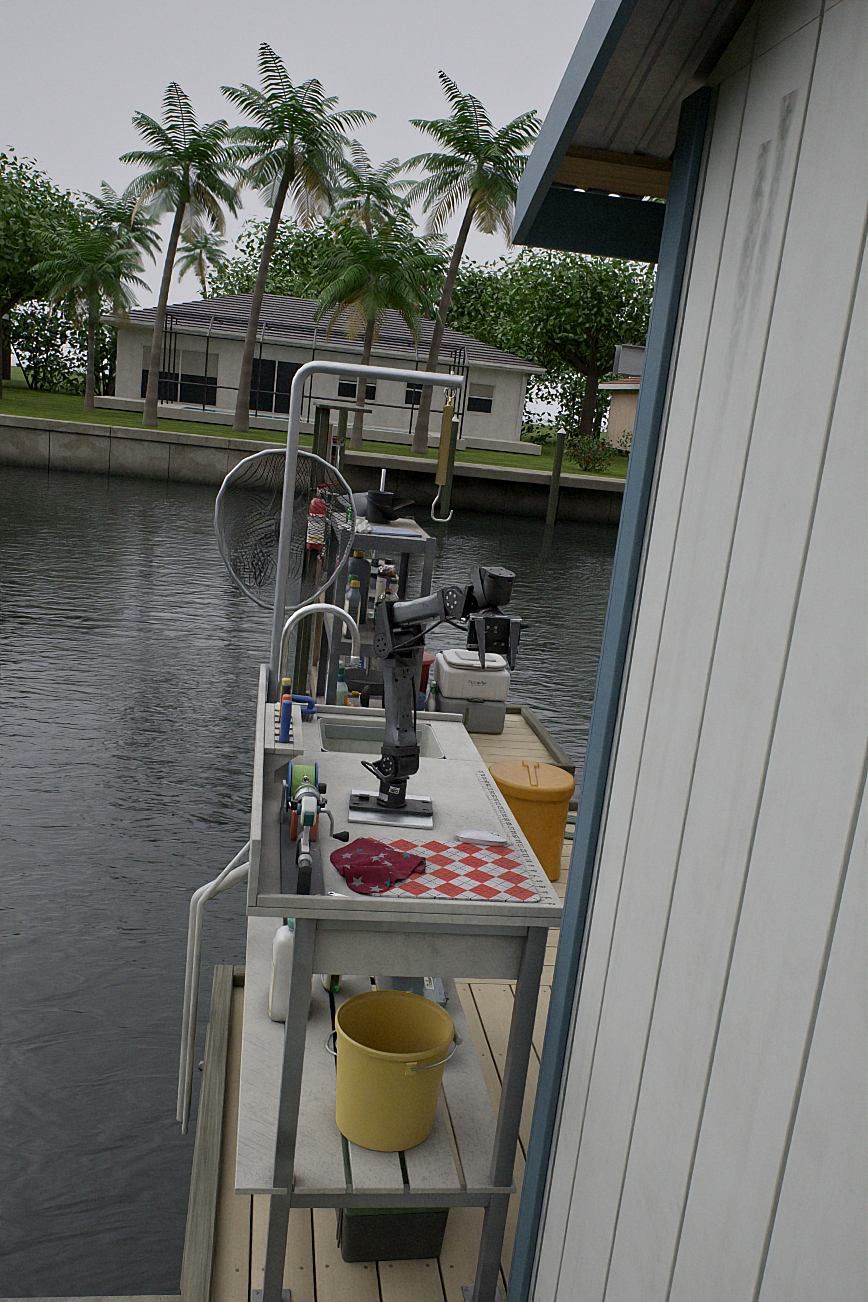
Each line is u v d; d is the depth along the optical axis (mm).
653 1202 1549
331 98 33959
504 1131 2220
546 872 4454
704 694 1506
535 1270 2084
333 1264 2391
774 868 1272
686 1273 1425
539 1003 3542
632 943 1705
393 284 30445
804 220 1317
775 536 1331
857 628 1134
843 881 1135
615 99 1755
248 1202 2543
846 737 1139
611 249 2015
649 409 1759
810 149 1315
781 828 1262
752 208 1467
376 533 4157
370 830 2408
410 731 2480
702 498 1562
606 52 1520
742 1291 1273
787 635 1283
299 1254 2408
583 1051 1900
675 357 1709
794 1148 1182
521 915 2076
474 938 2135
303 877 2031
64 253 34581
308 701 3128
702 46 1638
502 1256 2467
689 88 1723
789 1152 1191
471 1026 3367
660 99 1751
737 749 1390
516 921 2078
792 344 1324
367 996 2464
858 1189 1059
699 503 1571
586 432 46545
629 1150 1665
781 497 1323
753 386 1423
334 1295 2309
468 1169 2291
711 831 1449
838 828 1142
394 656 2441
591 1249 1787
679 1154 1474
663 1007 1565
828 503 1211
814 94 1316
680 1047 1497
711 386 1559
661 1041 1563
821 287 1263
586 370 46090
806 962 1185
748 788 1352
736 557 1435
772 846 1280
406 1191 2231
